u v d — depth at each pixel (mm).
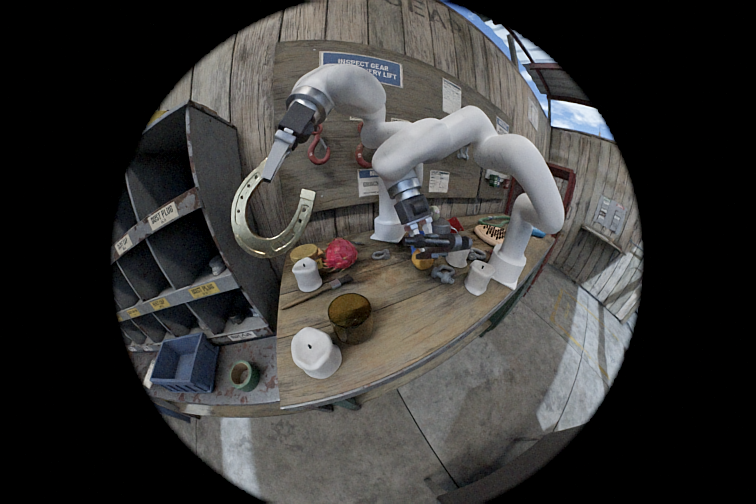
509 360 828
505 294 356
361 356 254
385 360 247
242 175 385
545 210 190
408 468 356
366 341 282
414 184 289
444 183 757
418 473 319
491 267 351
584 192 912
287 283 428
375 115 302
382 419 644
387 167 246
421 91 437
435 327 301
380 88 183
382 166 247
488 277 335
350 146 498
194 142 123
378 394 638
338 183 561
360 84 141
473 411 594
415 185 289
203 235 384
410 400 742
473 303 345
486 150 222
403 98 441
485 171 834
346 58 270
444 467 326
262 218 522
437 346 263
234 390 257
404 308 351
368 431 576
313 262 393
